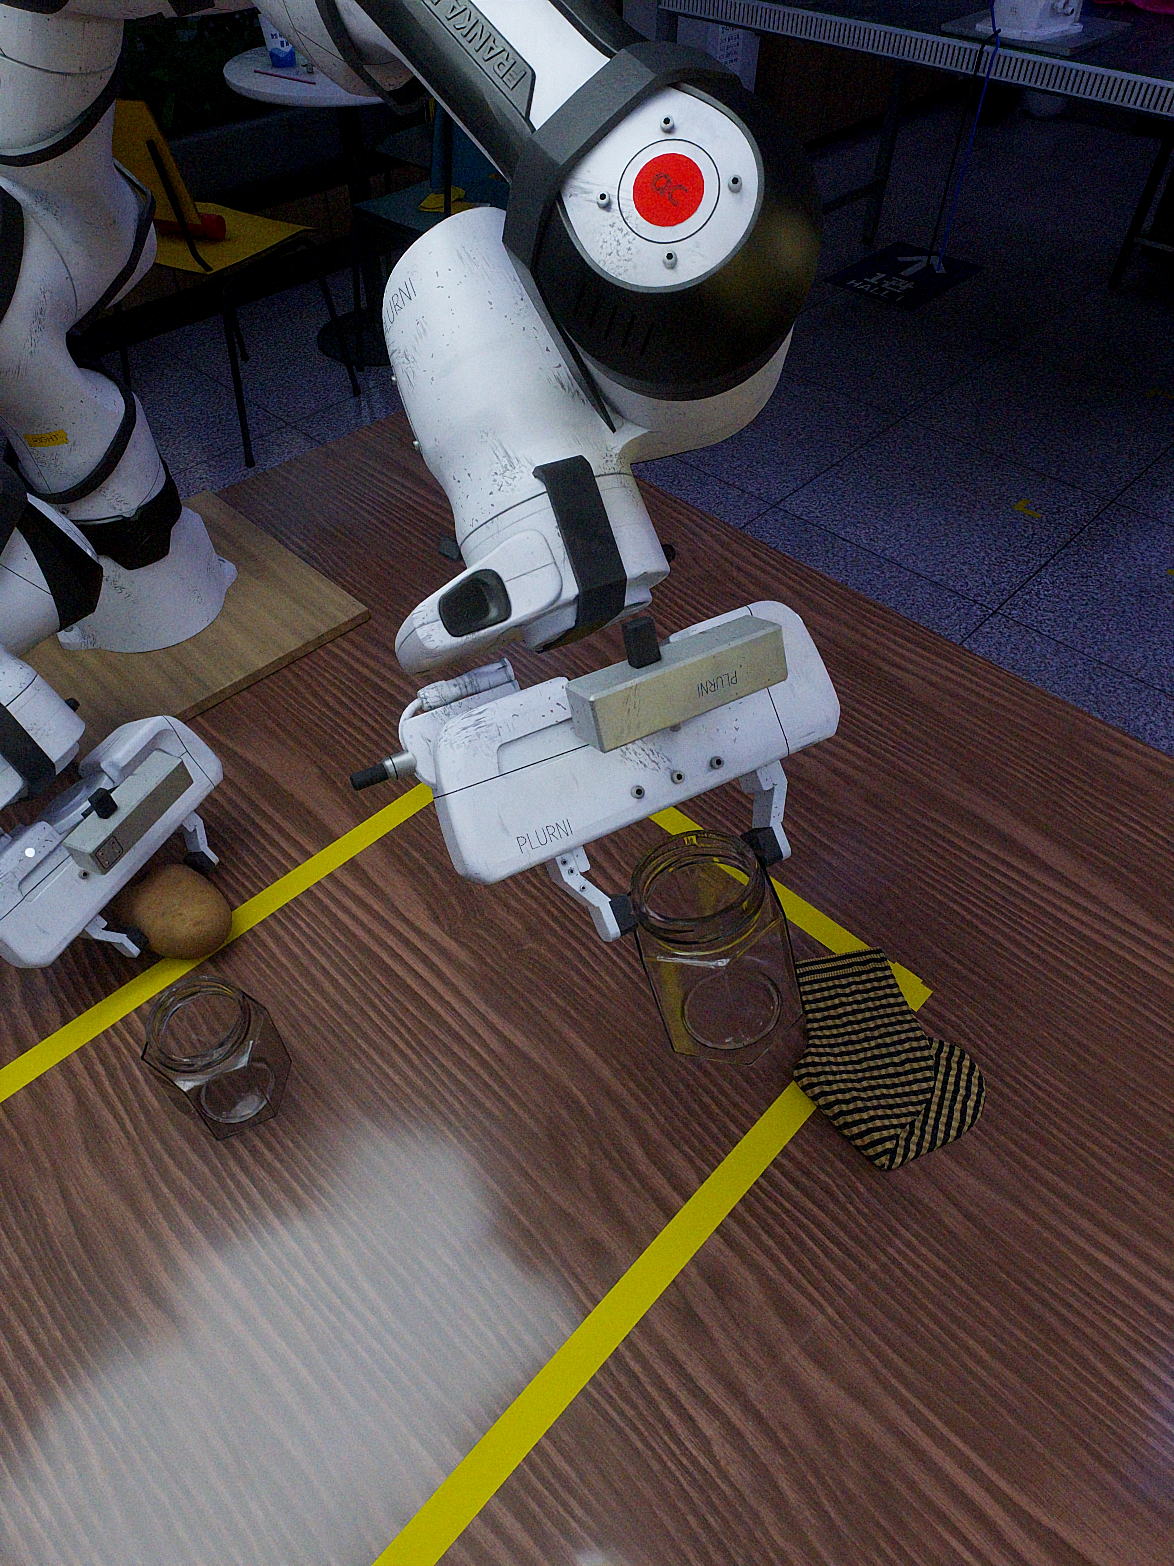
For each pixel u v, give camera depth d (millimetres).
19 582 682
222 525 1110
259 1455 545
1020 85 1992
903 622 1024
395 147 2980
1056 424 2772
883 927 775
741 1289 601
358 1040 710
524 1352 578
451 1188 641
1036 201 3944
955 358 3038
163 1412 558
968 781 878
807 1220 628
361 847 826
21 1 489
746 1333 585
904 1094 674
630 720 385
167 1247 617
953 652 993
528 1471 540
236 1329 586
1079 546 2384
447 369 423
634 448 453
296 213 3251
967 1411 559
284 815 850
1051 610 2221
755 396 424
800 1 2233
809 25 2175
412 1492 534
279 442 2697
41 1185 642
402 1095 683
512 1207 633
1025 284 3408
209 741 908
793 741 473
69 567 695
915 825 844
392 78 446
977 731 919
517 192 345
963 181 4098
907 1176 647
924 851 825
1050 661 2106
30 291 724
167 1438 550
